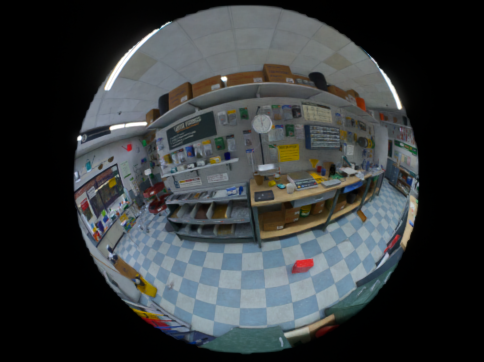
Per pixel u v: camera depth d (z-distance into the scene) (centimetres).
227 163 125.3
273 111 116.1
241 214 139.8
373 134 94.9
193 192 163.8
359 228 86.2
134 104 79.2
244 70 145.8
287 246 125.3
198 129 125.1
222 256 125.4
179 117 126.5
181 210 147.5
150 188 154.2
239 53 80.4
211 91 83.8
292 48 50.1
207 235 137.6
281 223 132.0
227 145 135.8
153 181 389.7
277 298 53.7
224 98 111.0
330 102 103.2
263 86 87.2
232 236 136.7
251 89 94.4
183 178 155.6
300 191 101.4
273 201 96.1
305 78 89.3
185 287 64.2
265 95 117.3
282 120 120.5
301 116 107.9
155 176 390.6
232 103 112.5
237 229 151.4
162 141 129.1
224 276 92.8
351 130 110.5
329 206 139.7
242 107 115.0
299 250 112.3
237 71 147.2
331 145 117.6
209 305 45.2
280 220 132.9
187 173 152.1
